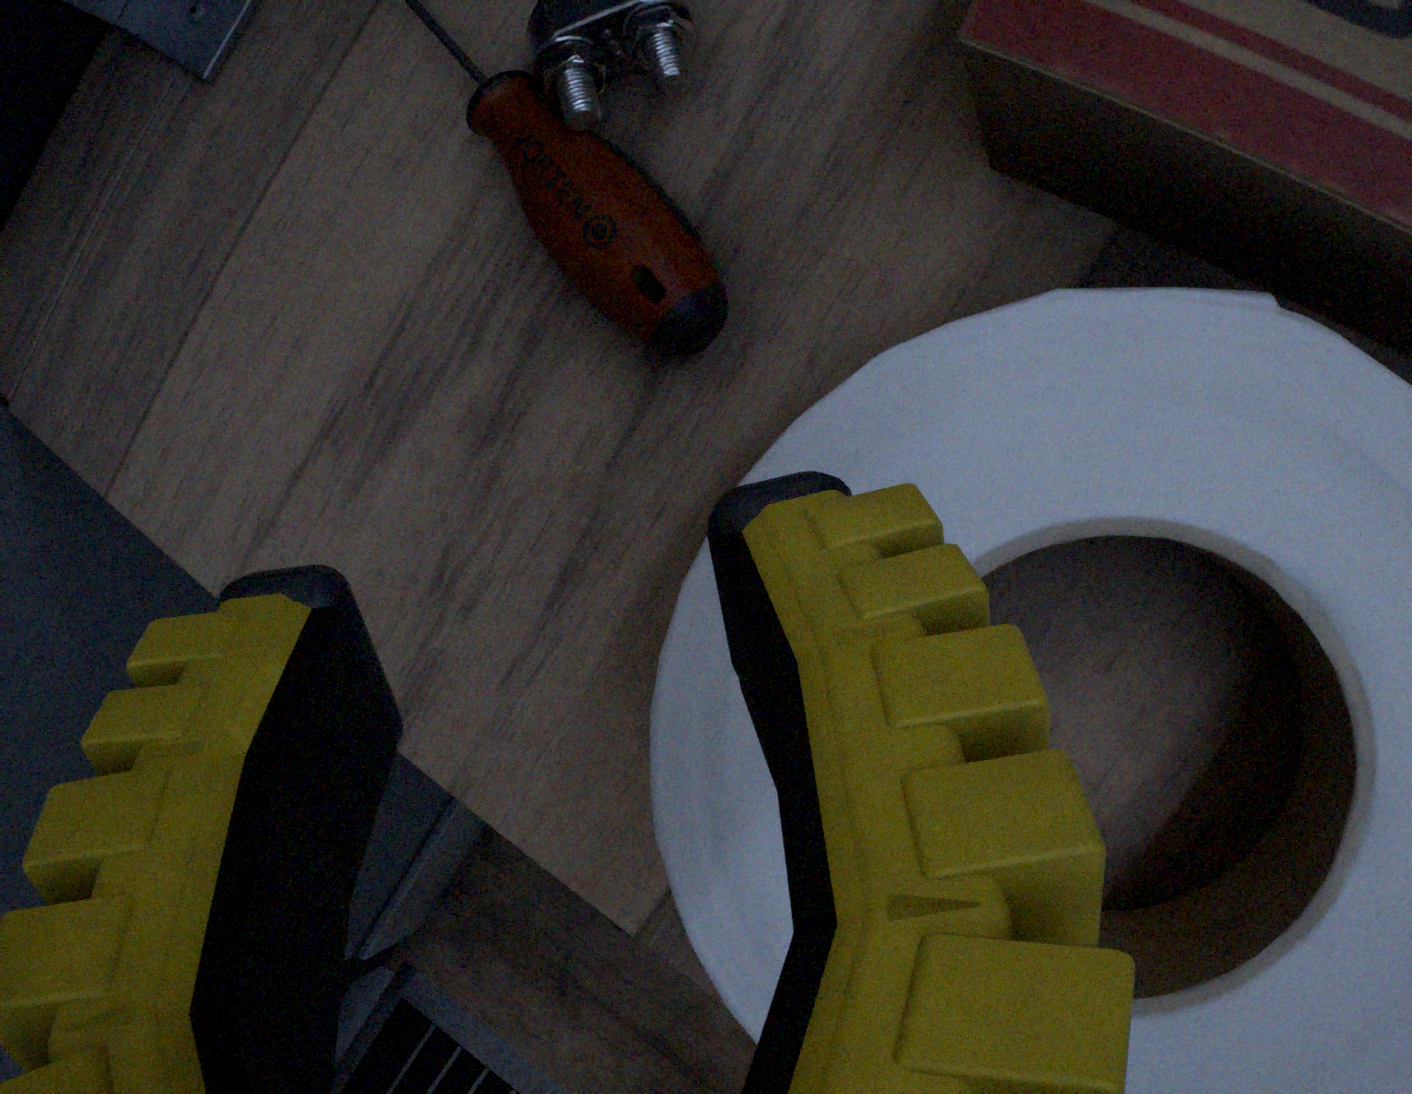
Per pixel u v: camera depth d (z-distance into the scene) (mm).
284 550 291
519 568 274
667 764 208
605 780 269
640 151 264
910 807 78
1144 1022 186
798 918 74
